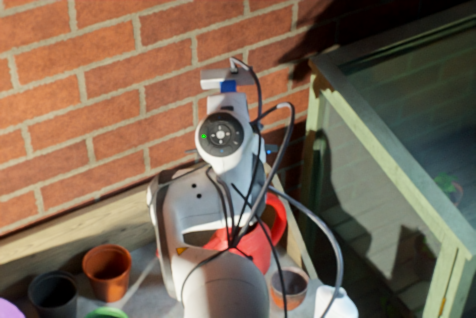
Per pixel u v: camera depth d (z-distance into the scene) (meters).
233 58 1.405
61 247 1.664
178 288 1.137
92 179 1.644
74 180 1.620
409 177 1.546
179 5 1.504
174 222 1.233
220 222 1.294
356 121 1.628
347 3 1.735
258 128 1.326
